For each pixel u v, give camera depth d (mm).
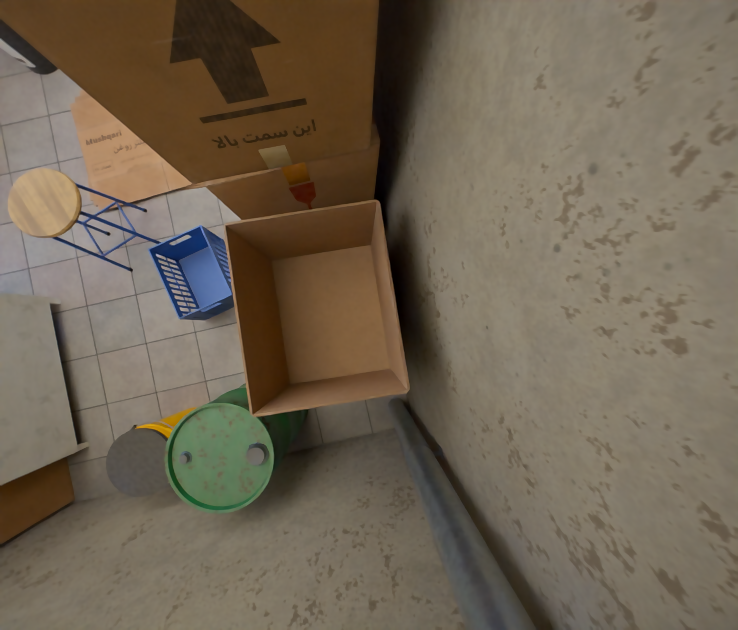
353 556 693
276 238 642
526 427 329
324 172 534
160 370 1461
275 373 687
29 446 1203
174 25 252
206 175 470
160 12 241
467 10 262
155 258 1275
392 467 1069
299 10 259
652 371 168
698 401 147
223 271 1275
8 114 1503
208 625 599
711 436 145
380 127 706
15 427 1172
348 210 553
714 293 131
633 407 186
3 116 1502
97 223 1485
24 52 1387
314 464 1246
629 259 166
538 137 213
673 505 174
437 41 330
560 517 301
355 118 406
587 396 224
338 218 585
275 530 859
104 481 1444
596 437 224
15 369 1216
